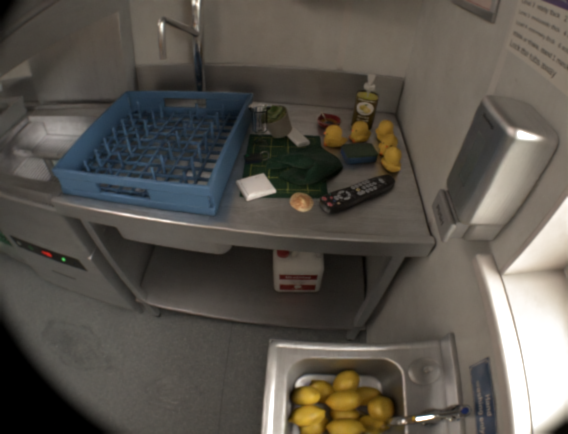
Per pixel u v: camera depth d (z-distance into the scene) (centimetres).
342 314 126.8
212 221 71.8
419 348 57.6
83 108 111.3
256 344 130.4
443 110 79.1
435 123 84.4
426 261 79.7
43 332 101.2
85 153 82.5
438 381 50.9
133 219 69.9
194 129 102.6
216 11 100.0
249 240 73.0
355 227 77.9
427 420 33.5
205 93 105.8
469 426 37.0
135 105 108.0
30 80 107.3
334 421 46.4
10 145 92.7
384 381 58.9
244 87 118.7
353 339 134.6
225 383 111.2
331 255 151.8
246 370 118.6
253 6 99.5
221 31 105.5
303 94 120.9
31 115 104.8
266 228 72.1
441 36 80.6
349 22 103.9
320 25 104.9
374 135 111.4
